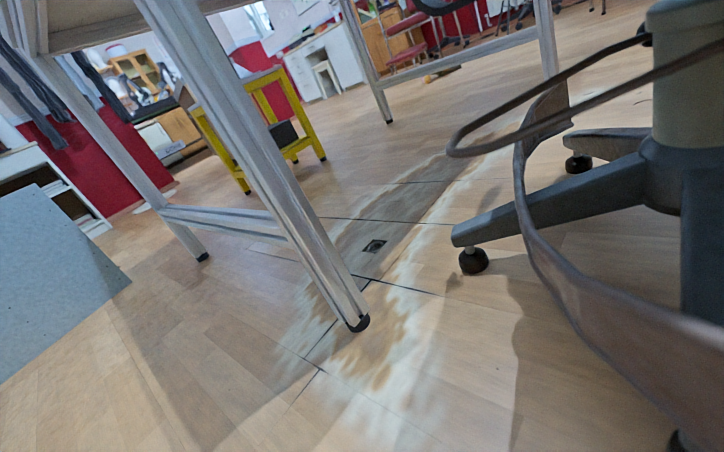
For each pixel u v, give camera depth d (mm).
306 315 636
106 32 905
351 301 528
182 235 1068
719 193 310
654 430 293
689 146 342
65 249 1080
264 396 506
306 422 439
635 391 323
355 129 1988
